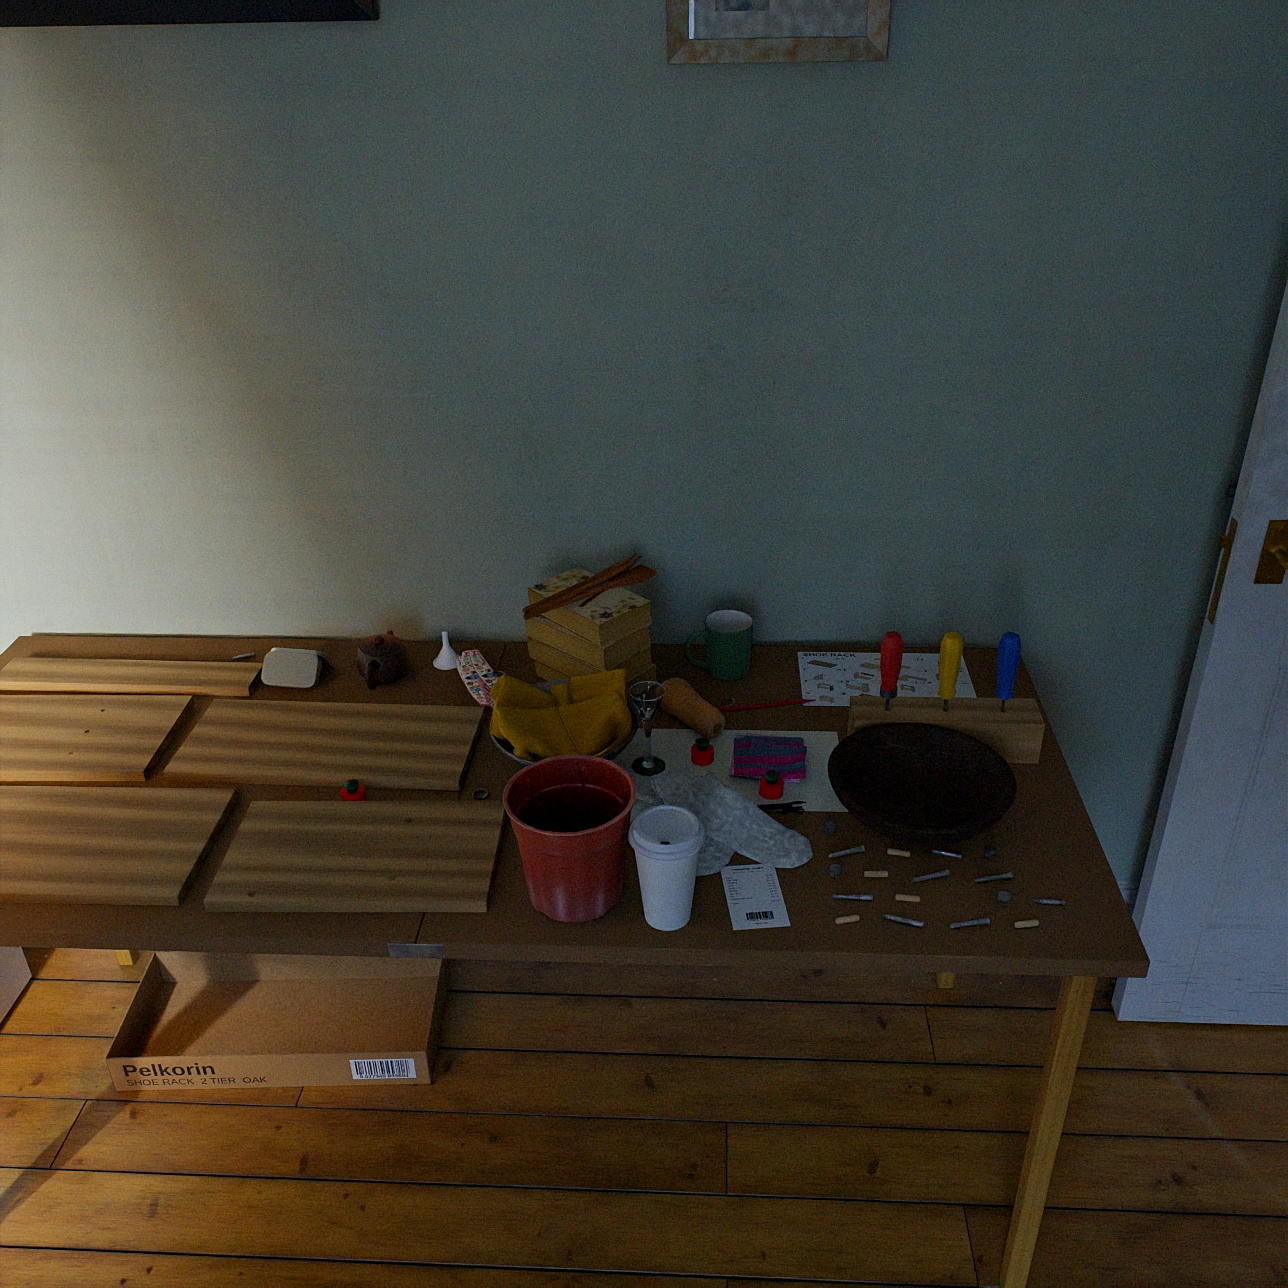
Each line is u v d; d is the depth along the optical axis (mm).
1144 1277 1890
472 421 1986
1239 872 2152
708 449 1987
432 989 2435
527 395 1959
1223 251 1789
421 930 1526
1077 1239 1947
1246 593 1864
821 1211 1999
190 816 1707
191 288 1903
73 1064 2292
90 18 1689
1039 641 2130
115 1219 2010
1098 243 1793
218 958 2434
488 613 2165
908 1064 2256
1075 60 1675
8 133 1803
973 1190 2027
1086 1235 1953
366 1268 1927
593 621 1876
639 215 1810
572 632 1932
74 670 2061
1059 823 1686
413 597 2157
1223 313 1833
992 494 1999
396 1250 1953
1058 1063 1607
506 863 1635
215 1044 2322
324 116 1766
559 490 2039
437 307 1896
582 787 1583
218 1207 2026
